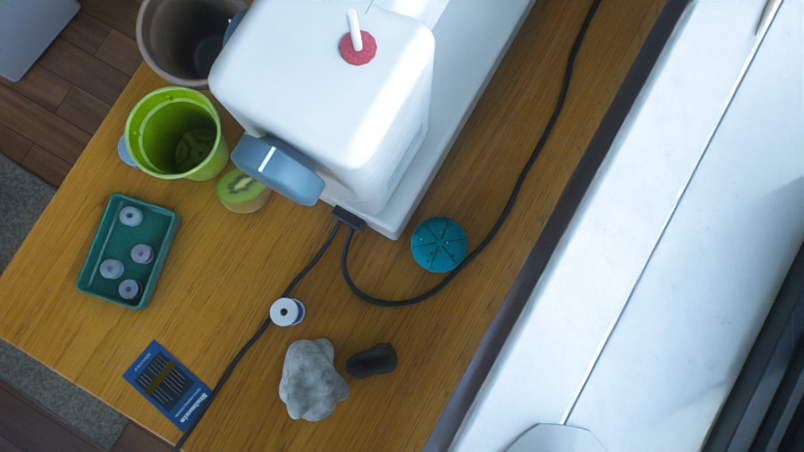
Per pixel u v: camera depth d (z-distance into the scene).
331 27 0.377
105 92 1.465
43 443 1.345
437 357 0.633
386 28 0.376
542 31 0.685
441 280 0.645
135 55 1.478
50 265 0.656
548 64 0.679
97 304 0.649
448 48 0.595
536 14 0.688
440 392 0.628
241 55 0.375
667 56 0.384
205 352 0.639
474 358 0.854
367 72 0.372
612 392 0.353
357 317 0.641
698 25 0.386
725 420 0.344
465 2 0.601
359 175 0.395
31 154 1.446
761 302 0.359
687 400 0.351
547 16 0.688
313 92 0.370
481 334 0.636
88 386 0.636
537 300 0.362
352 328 0.639
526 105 0.672
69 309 0.648
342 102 0.369
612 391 0.353
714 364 0.354
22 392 1.356
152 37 0.604
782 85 0.379
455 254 0.616
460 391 0.812
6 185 1.429
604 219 0.368
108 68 1.474
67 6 1.450
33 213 1.418
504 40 0.596
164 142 0.646
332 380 0.573
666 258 0.364
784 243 0.364
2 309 0.650
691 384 0.353
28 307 0.650
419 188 0.576
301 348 0.591
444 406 0.626
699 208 0.368
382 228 0.583
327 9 0.378
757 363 0.344
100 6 1.499
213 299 0.647
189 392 0.632
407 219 0.611
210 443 0.625
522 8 0.600
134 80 0.686
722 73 0.381
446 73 0.591
